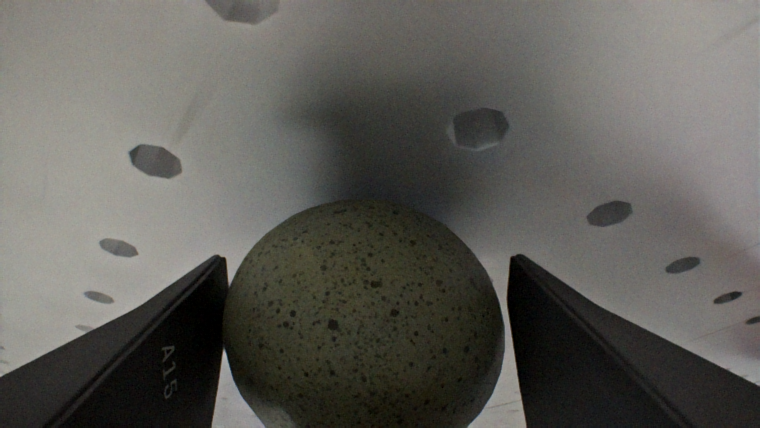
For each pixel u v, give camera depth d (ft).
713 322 0.634
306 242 0.265
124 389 0.187
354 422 0.245
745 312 0.606
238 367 0.264
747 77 0.254
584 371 0.218
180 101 0.282
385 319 0.244
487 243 0.429
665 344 0.199
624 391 0.183
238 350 0.260
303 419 0.248
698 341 0.712
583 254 0.447
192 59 0.255
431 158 0.329
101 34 0.237
